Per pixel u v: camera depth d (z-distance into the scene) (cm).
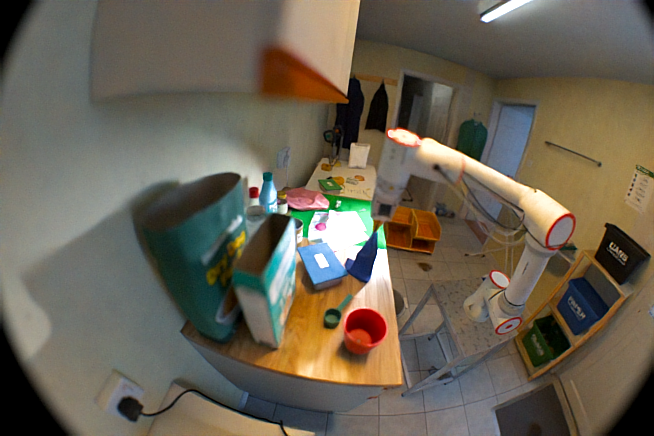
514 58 128.8
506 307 48.0
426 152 39.7
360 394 40.5
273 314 33.5
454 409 69.1
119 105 18.3
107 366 12.1
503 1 61.5
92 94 12.4
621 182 51.9
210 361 44.3
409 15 128.6
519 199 46.3
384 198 49.4
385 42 216.9
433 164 39.6
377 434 61.2
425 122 386.3
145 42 10.4
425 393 83.2
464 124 243.1
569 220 29.6
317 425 65.3
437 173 40.4
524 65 130.9
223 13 9.9
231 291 38.6
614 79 43.7
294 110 116.2
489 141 251.0
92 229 16.0
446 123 269.2
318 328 47.2
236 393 63.0
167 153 32.1
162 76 12.0
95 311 14.0
